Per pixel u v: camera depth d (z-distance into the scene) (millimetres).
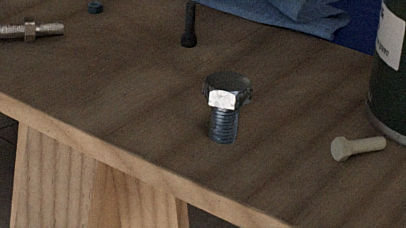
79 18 742
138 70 656
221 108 552
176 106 607
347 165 539
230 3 768
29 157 832
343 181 523
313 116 597
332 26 721
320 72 660
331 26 720
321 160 545
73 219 804
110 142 561
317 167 537
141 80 641
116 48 690
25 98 610
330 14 735
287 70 662
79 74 647
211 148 557
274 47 700
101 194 800
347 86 640
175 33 720
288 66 669
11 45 689
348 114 601
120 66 661
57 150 810
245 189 514
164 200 934
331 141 567
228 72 565
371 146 549
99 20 739
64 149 804
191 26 690
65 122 584
